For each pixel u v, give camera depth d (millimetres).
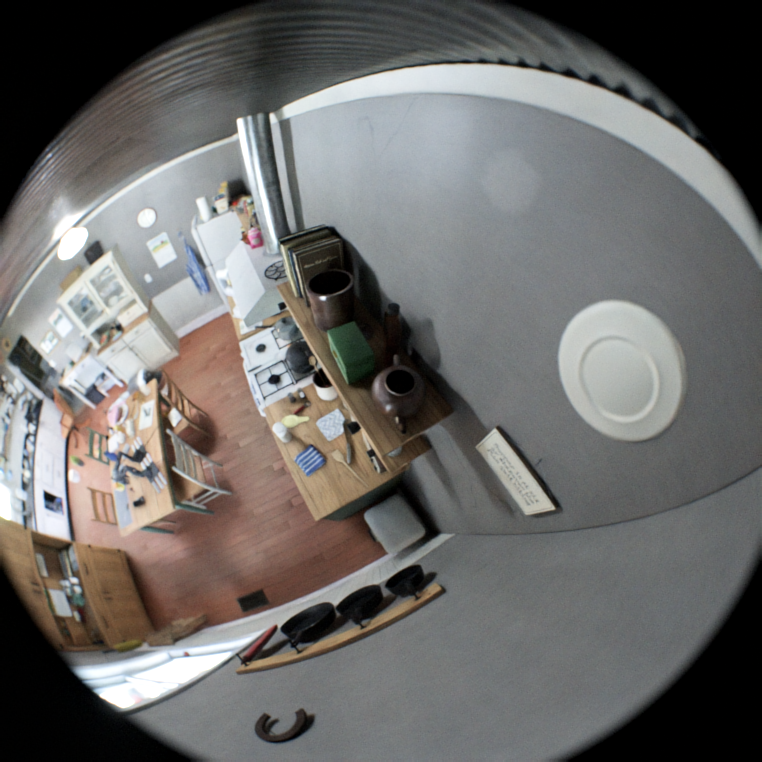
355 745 86
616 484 300
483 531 935
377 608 759
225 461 2345
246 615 1557
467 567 700
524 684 122
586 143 117
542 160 182
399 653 362
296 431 1586
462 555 860
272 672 398
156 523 1893
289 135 655
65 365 1839
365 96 282
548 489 463
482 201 306
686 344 138
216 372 2911
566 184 181
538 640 193
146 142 209
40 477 1120
